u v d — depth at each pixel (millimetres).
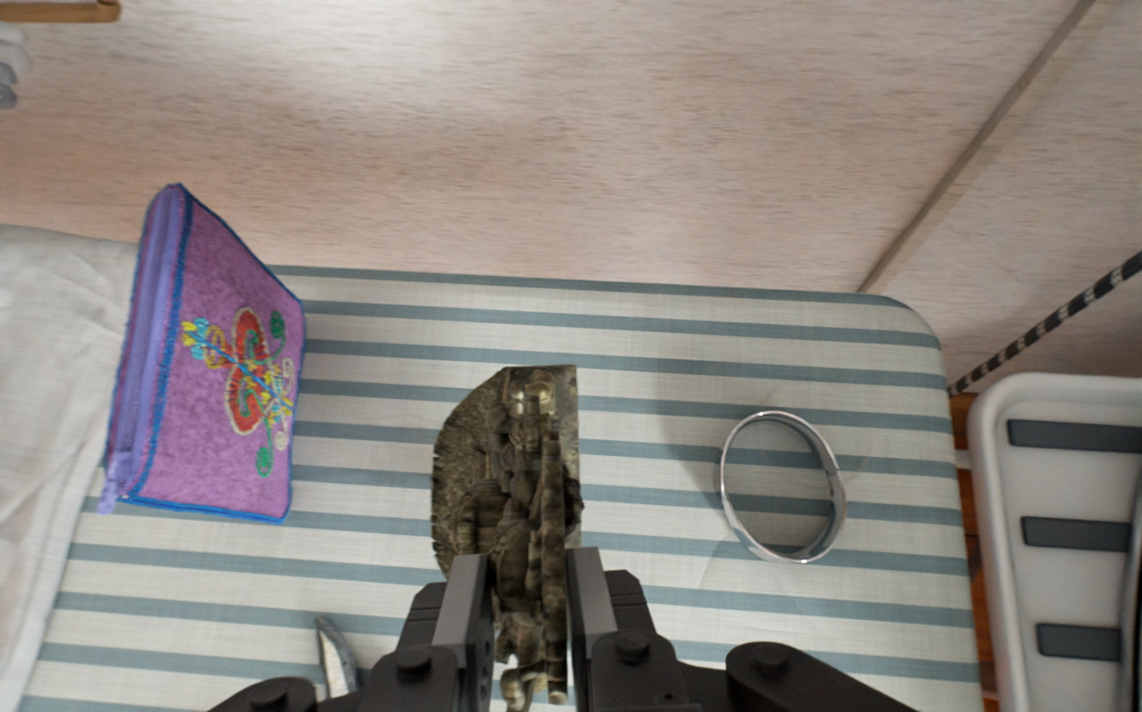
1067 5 422
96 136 620
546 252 757
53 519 350
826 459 333
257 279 331
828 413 357
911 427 352
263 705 94
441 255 781
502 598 140
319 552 343
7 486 356
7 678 325
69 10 405
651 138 567
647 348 373
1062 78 476
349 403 368
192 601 337
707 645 321
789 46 468
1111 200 597
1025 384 363
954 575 328
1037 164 561
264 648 328
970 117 517
